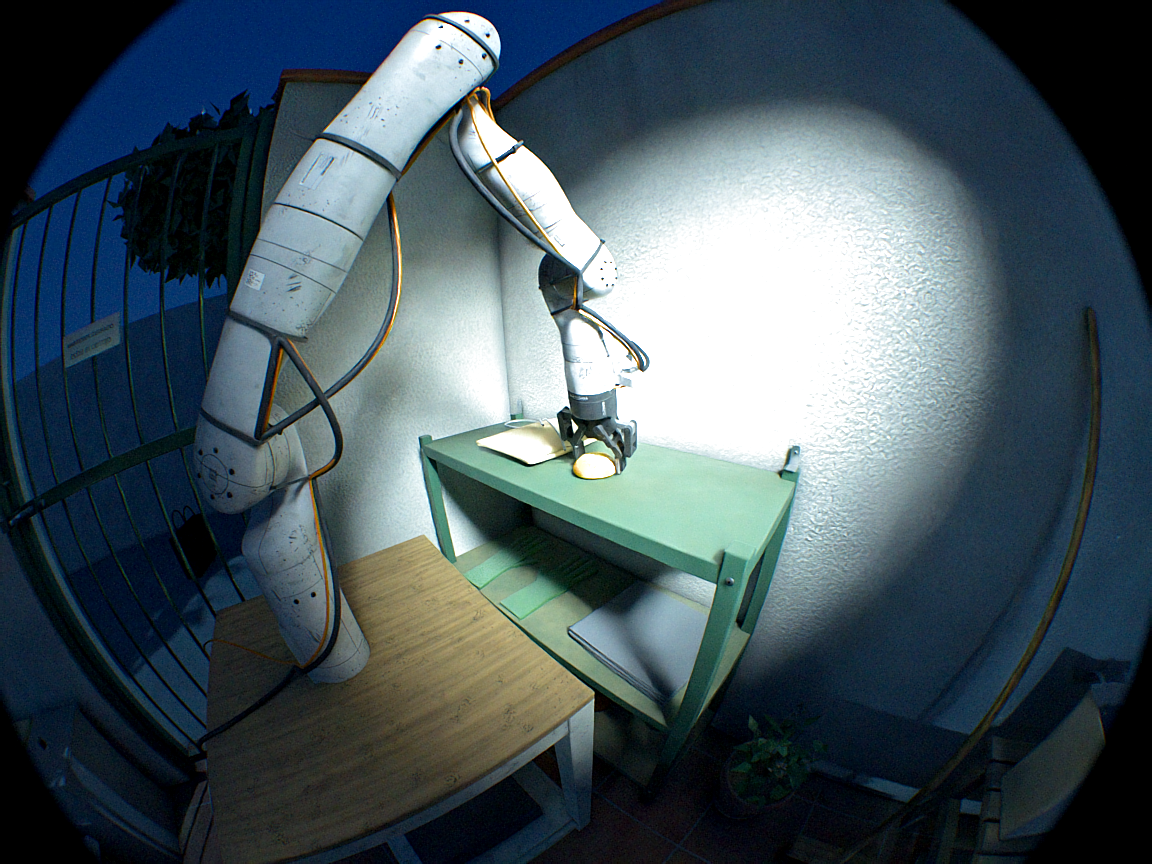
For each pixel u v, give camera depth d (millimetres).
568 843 541
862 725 478
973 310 226
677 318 630
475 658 373
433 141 661
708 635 373
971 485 294
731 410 611
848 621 507
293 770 187
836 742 532
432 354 890
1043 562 164
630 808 631
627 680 581
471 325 950
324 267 190
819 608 555
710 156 441
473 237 866
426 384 900
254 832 101
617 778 730
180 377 1881
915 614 392
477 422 1050
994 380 228
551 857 501
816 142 296
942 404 315
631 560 920
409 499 939
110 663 290
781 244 434
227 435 191
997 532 255
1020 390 190
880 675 450
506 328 1018
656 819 586
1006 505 238
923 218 231
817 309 434
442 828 432
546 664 365
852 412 442
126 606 938
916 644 388
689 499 494
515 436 743
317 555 298
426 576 529
